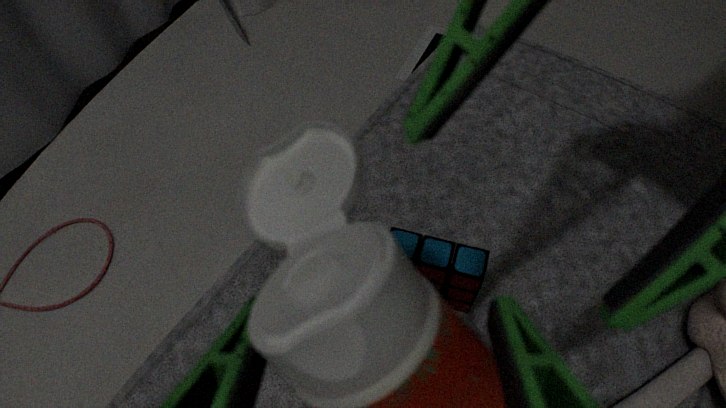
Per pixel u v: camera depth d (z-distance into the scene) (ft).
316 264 0.249
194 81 1.378
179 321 0.899
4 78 1.064
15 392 0.826
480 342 0.291
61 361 0.869
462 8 0.234
